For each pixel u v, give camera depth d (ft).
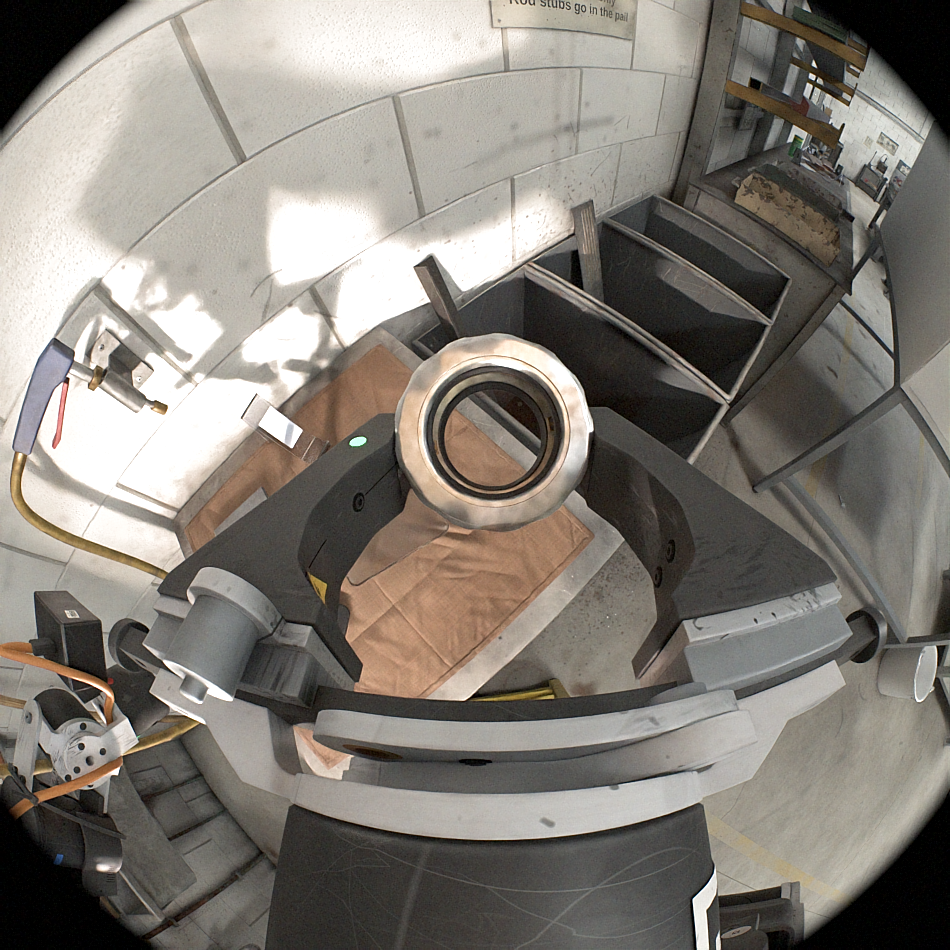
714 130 1.929
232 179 0.764
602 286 2.893
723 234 2.389
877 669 2.525
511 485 0.398
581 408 0.318
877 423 4.064
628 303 2.992
